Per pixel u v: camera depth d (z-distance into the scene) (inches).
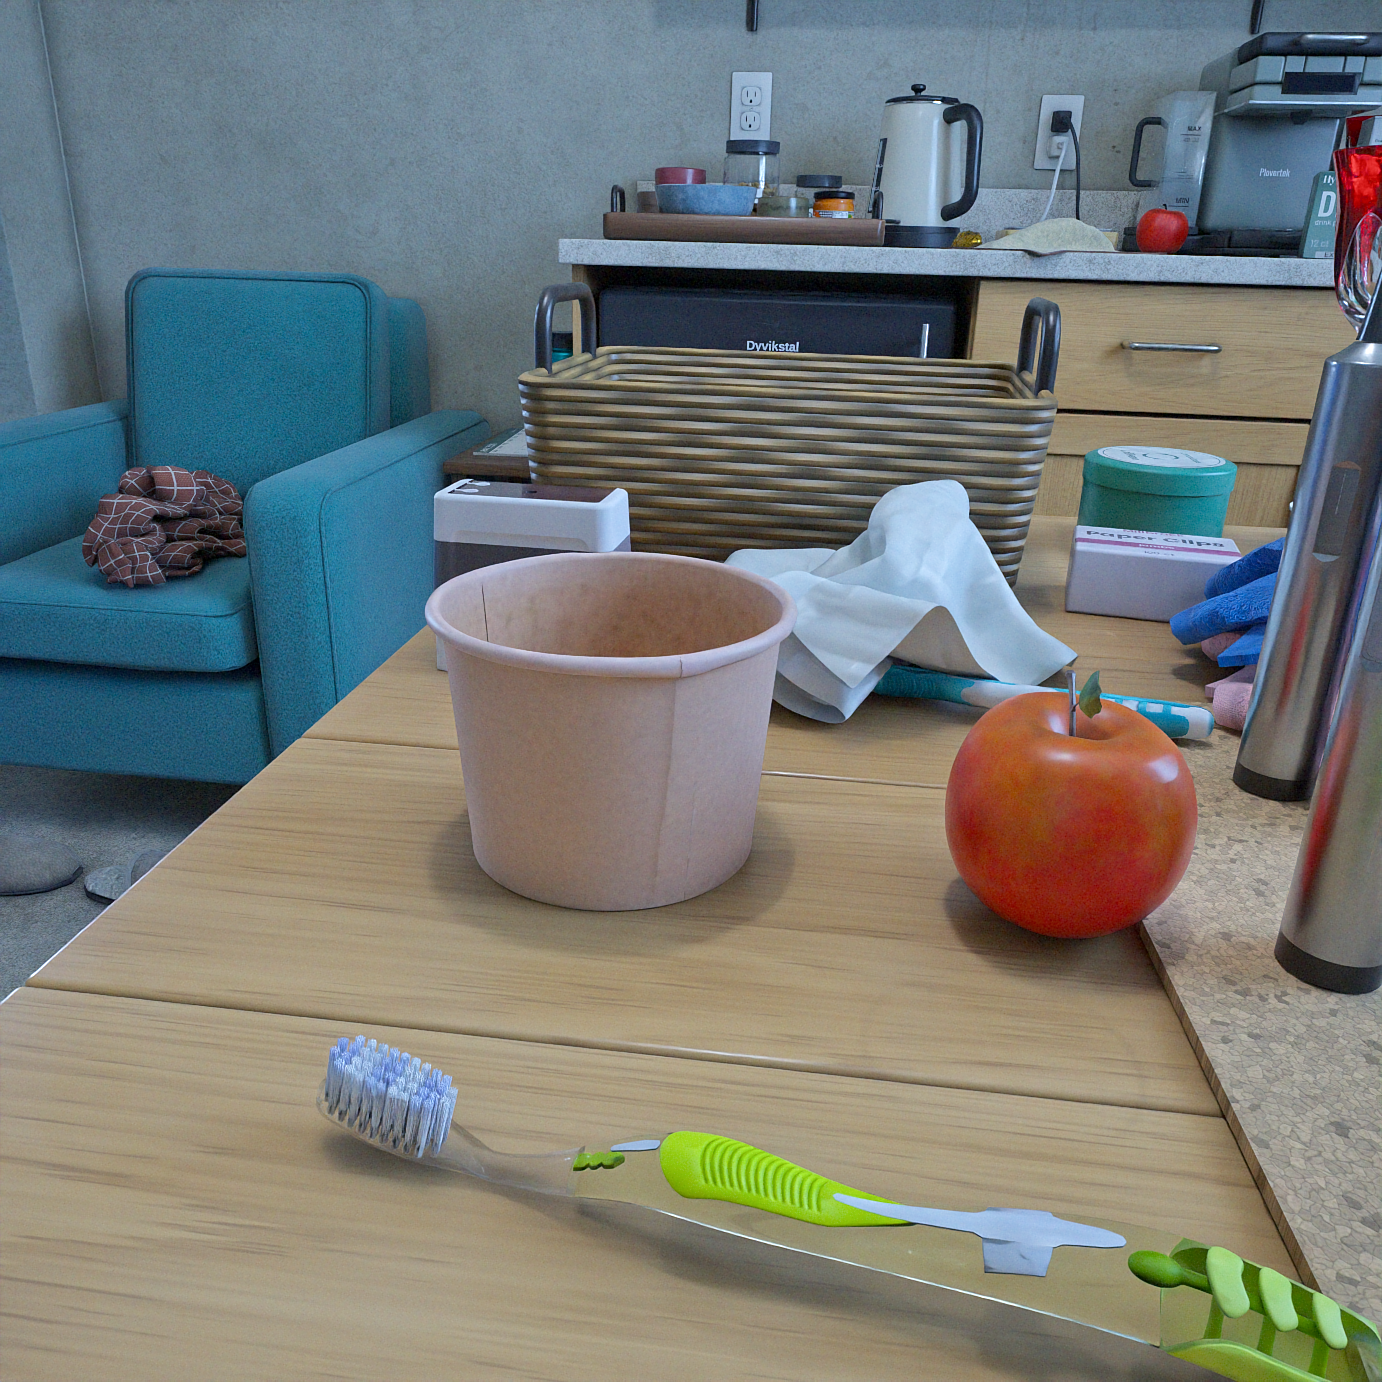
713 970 10.53
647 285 64.58
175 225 86.29
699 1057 9.47
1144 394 59.50
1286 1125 8.58
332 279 77.32
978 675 16.35
